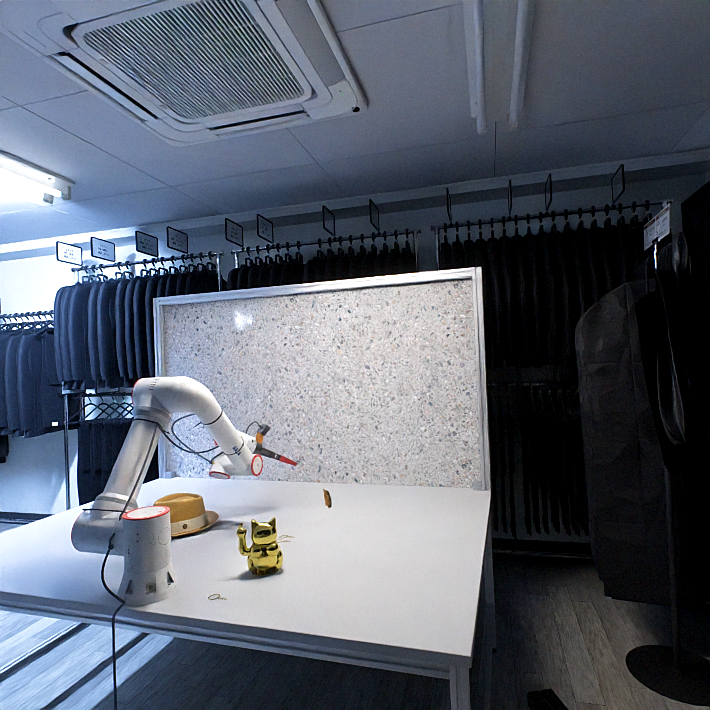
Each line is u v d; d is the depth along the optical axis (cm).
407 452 226.0
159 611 117.1
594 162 278.2
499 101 197.0
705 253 230.9
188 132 216.2
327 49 165.1
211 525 180.1
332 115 207.4
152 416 146.2
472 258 263.8
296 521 180.7
